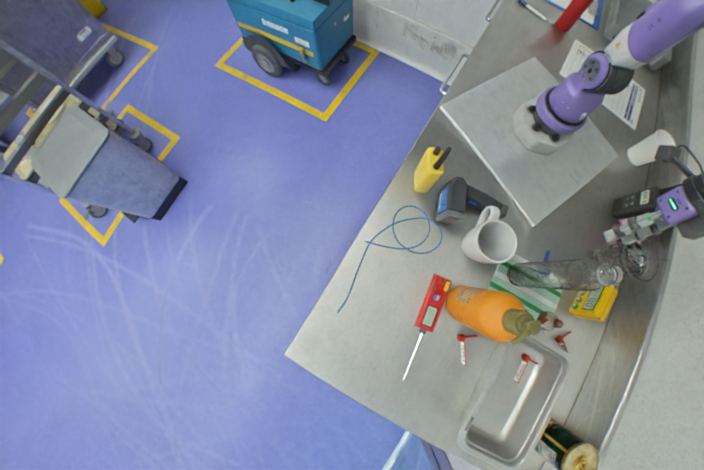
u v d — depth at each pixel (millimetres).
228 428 1228
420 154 574
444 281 502
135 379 1262
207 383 1273
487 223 443
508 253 443
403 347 493
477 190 514
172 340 1314
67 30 1199
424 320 486
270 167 1522
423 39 1458
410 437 1236
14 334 1276
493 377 422
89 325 1312
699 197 225
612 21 641
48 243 1406
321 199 1485
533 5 691
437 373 483
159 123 1582
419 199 553
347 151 1548
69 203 1464
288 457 1206
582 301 485
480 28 1225
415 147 578
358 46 1715
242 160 1530
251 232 1442
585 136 582
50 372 1240
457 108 588
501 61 635
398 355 489
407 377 481
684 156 484
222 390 1268
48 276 1362
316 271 1403
